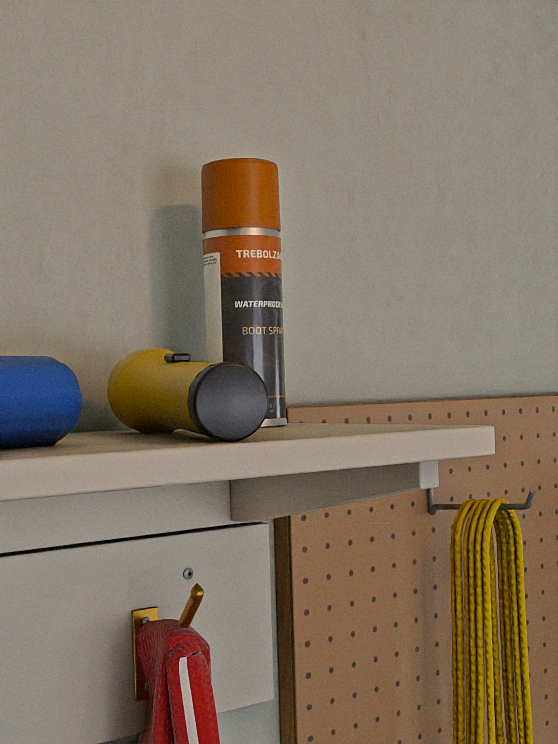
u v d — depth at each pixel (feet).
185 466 1.948
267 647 3.021
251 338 2.695
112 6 2.849
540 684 3.717
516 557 3.247
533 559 3.711
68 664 2.650
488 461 3.585
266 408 2.087
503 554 3.276
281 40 3.193
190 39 2.996
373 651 3.252
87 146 2.794
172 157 2.951
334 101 3.313
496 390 3.730
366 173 3.386
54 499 2.639
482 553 3.157
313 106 3.261
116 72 2.851
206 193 2.741
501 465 3.623
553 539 3.779
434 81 3.582
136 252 2.874
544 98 3.929
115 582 2.735
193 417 2.067
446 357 3.584
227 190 2.702
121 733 2.734
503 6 3.804
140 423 2.522
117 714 2.729
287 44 3.206
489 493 3.584
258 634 3.003
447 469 3.465
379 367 3.399
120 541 2.754
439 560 3.433
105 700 2.709
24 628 2.583
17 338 2.663
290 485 2.772
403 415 3.353
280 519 3.105
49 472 1.786
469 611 3.196
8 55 2.667
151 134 2.912
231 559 2.954
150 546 2.800
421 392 3.509
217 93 3.047
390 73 3.460
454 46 3.646
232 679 2.946
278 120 3.178
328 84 3.300
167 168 2.940
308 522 3.112
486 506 3.194
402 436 2.278
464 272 3.647
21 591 2.581
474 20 3.710
